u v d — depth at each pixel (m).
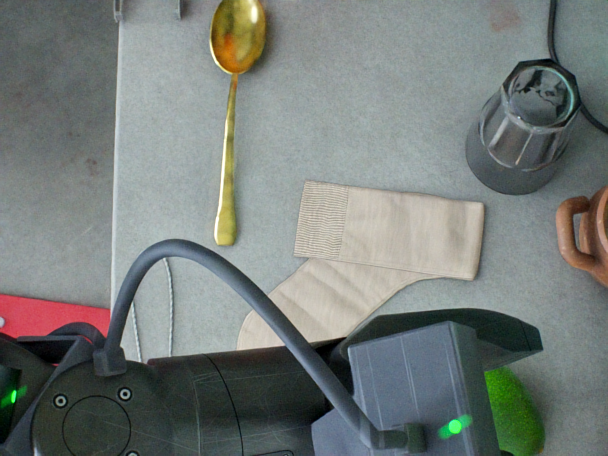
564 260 0.815
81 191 1.692
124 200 0.843
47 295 1.643
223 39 0.875
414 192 0.835
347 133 0.853
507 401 0.719
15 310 1.623
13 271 1.657
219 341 0.807
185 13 0.891
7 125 1.732
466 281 0.813
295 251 0.823
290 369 0.477
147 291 0.820
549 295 0.808
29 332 1.612
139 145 0.857
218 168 0.848
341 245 0.821
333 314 0.807
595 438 0.774
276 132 0.855
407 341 0.379
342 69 0.870
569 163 0.839
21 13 1.794
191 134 0.858
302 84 0.867
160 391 0.450
